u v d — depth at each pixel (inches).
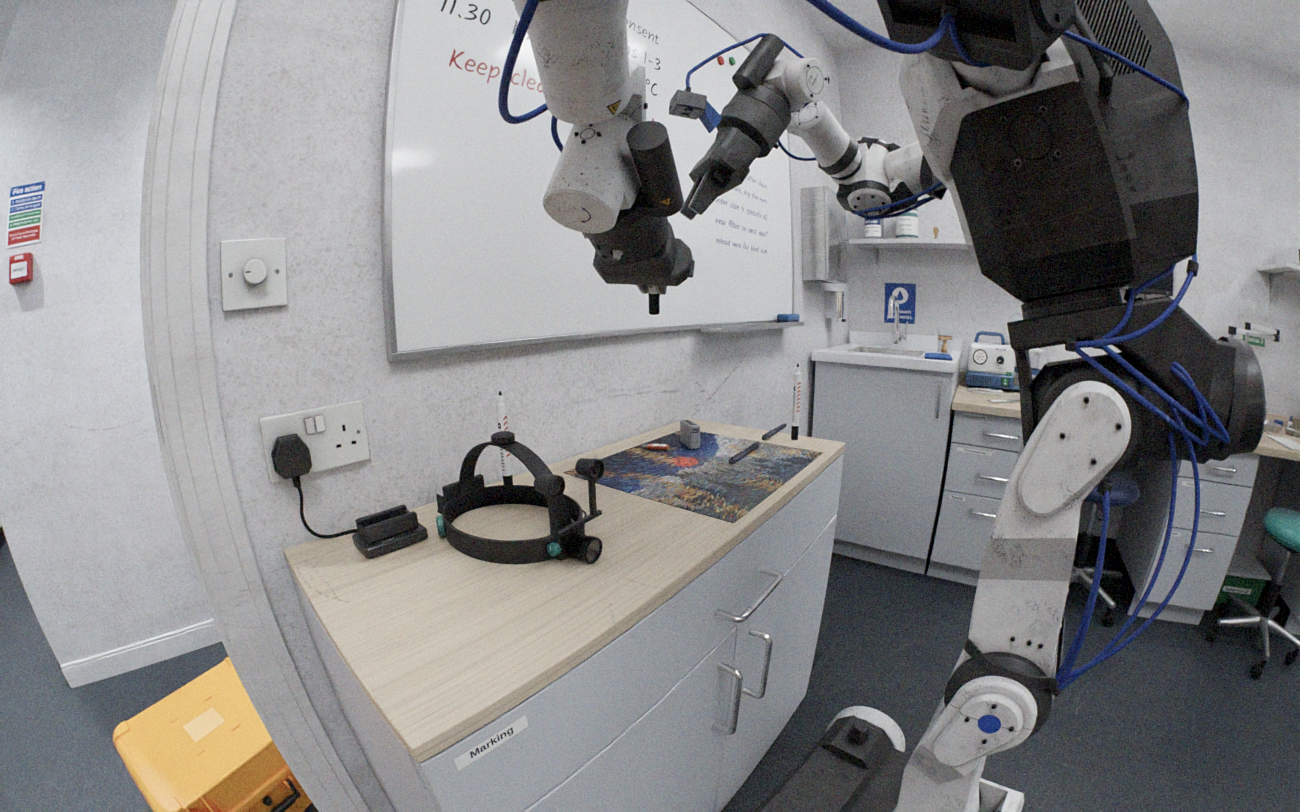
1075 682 37.67
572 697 14.91
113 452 37.97
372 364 23.76
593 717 15.96
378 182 22.25
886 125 76.46
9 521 24.51
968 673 17.14
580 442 36.93
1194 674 28.47
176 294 14.88
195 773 20.66
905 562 70.51
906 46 7.46
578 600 17.55
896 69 71.76
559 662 14.13
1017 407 54.56
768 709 33.21
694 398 48.74
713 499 26.92
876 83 75.17
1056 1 6.61
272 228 18.40
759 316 57.31
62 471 31.84
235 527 17.89
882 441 68.54
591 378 37.03
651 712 19.15
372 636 14.56
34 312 27.04
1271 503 34.51
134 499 40.41
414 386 25.91
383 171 21.90
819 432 75.25
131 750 19.34
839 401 72.17
